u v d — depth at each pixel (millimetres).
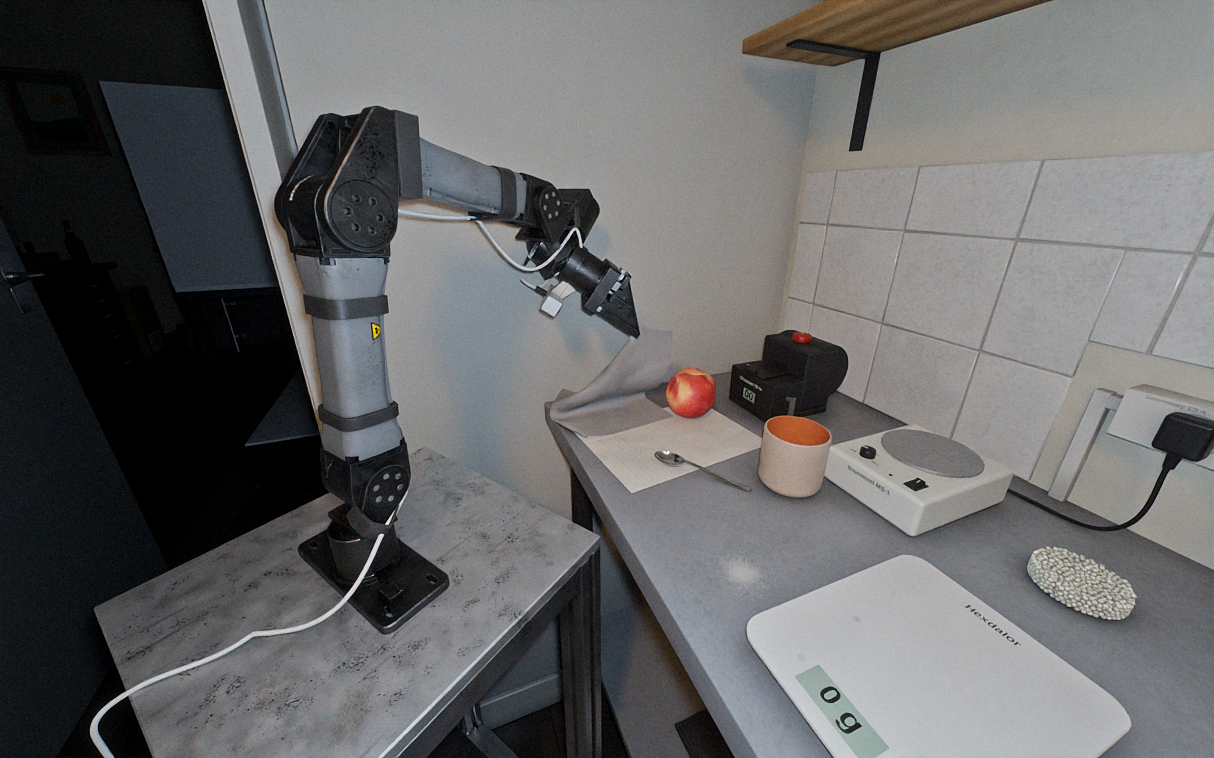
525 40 626
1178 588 433
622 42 675
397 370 714
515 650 448
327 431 432
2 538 967
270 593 463
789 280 945
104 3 2950
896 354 740
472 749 822
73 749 1030
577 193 645
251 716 354
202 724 349
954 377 660
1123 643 380
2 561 959
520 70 636
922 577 422
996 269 593
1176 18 433
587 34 653
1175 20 433
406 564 487
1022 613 406
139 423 2476
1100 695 323
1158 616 404
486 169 488
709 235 848
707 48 726
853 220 780
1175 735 315
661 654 943
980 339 622
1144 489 496
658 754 775
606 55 672
